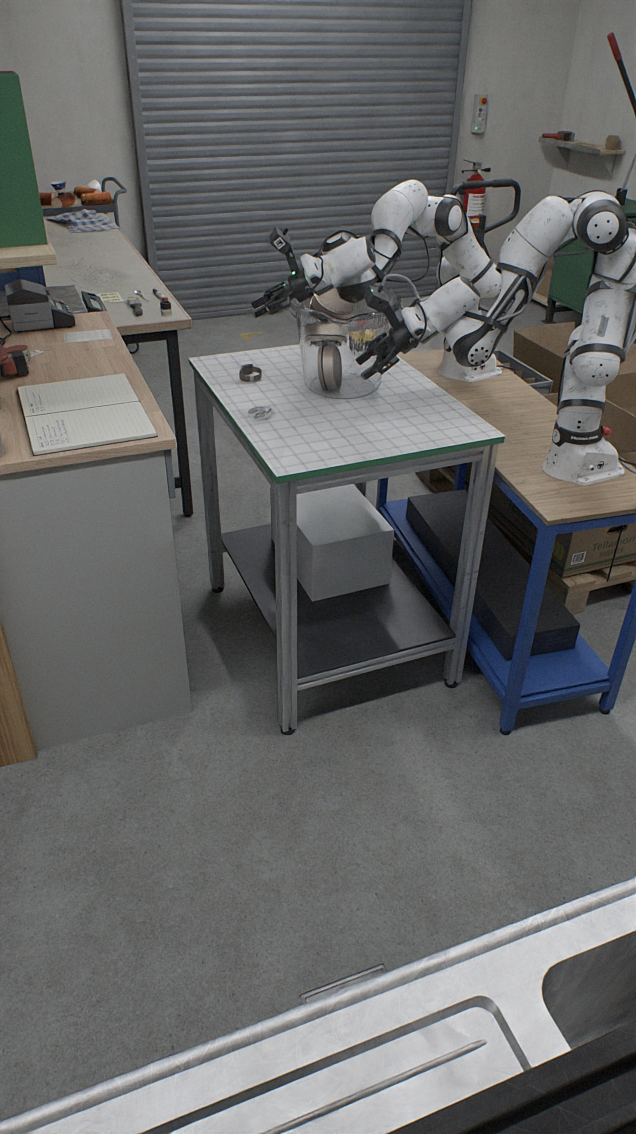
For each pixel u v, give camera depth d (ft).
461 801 7.354
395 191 7.299
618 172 18.268
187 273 18.211
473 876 6.714
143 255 17.887
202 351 17.059
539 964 3.100
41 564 6.709
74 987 5.913
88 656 7.406
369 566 8.599
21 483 6.259
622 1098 1.346
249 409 7.294
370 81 17.521
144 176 16.775
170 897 6.523
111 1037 5.627
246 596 9.904
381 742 7.940
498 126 19.209
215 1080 2.750
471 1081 2.778
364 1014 2.938
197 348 17.208
